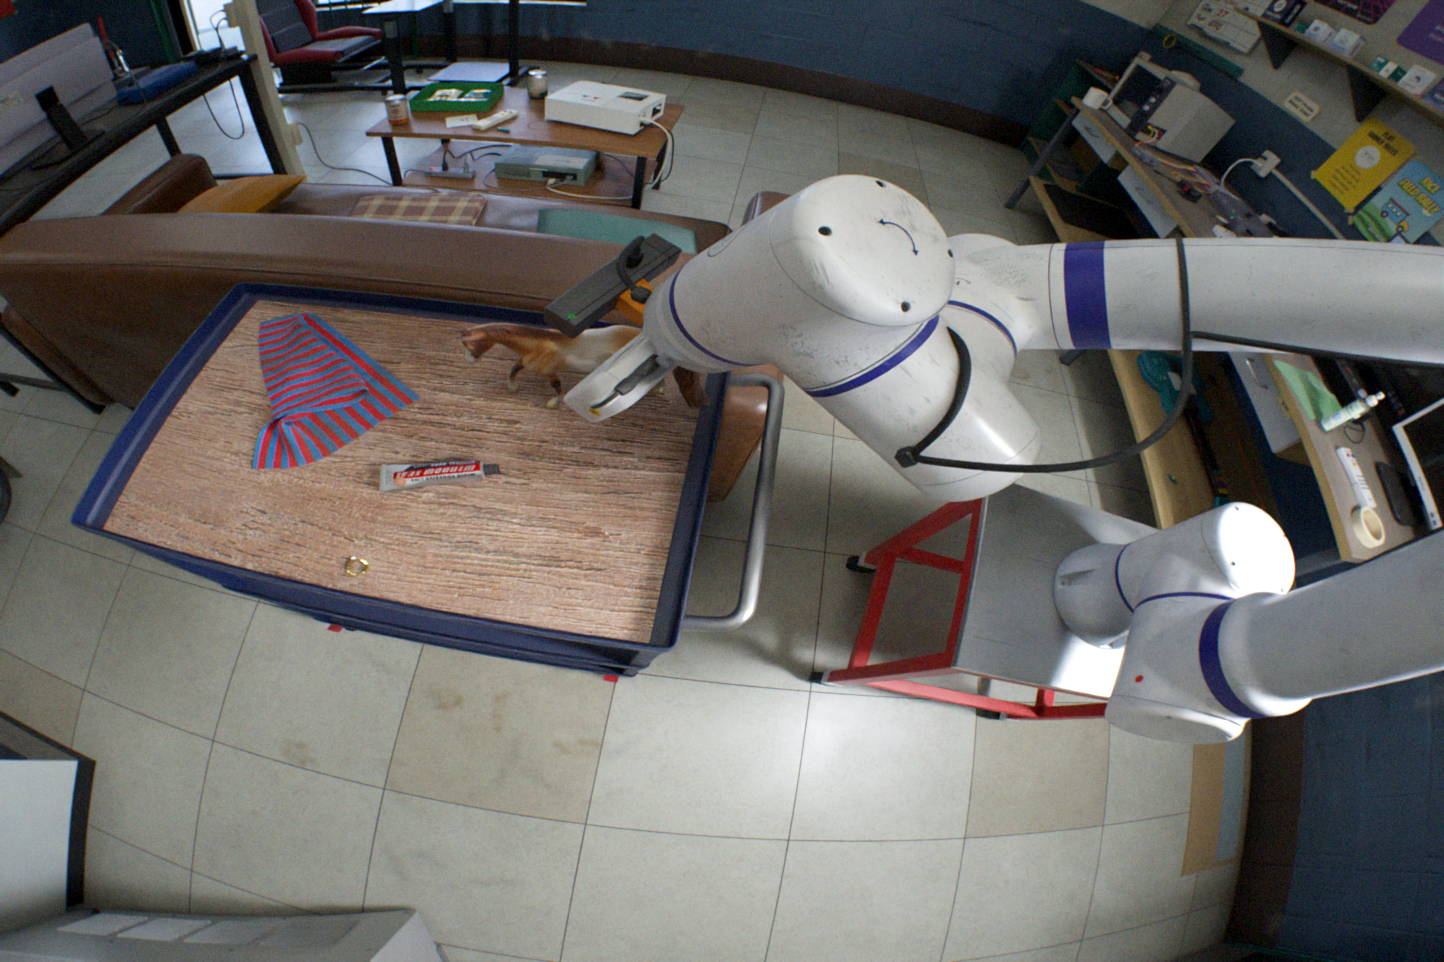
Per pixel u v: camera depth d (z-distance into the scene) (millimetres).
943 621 1367
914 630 1344
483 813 992
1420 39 650
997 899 1001
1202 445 1477
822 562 1404
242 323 624
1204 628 482
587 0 2367
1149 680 521
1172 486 1414
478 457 583
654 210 2030
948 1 2158
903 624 1349
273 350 609
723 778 1107
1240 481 1482
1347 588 339
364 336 640
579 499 576
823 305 270
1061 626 773
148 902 673
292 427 549
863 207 259
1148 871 1047
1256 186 1585
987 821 1110
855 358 317
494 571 525
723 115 2576
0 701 810
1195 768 1216
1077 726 1260
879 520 1488
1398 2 646
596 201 1789
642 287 411
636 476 599
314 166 1972
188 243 679
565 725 1120
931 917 970
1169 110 1521
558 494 576
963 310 367
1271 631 402
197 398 561
